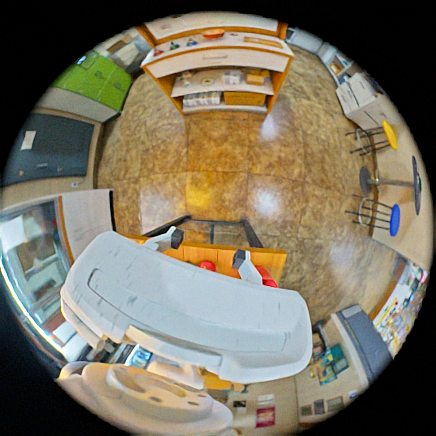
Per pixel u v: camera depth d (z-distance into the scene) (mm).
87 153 953
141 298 61
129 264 74
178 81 562
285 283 1399
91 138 947
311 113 746
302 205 1119
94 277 57
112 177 1322
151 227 1434
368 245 1021
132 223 1464
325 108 641
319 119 746
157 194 1307
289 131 907
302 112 776
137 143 1151
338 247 1154
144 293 63
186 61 255
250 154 1063
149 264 80
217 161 1129
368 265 1094
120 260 73
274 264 412
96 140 1061
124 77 526
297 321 65
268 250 424
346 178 898
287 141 951
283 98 759
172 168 1204
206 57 232
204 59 241
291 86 643
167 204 1323
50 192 559
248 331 61
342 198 985
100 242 77
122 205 1415
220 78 530
